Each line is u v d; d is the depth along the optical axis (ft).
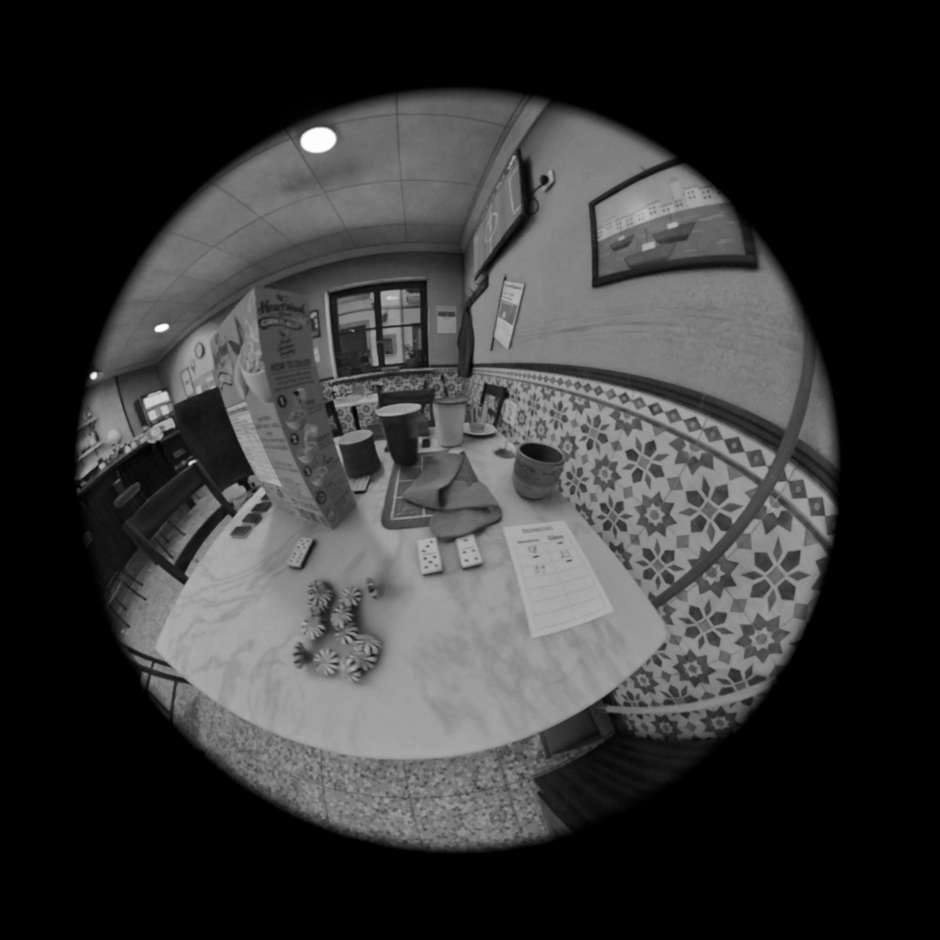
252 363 0.344
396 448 1.187
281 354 0.393
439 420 1.424
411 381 7.083
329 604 0.453
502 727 0.192
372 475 1.184
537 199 0.898
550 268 1.463
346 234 2.585
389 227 2.779
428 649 0.386
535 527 0.797
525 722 0.195
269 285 3.154
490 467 1.275
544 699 0.241
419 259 4.351
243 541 0.586
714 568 0.443
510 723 0.199
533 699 0.247
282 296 0.304
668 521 0.871
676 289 0.409
